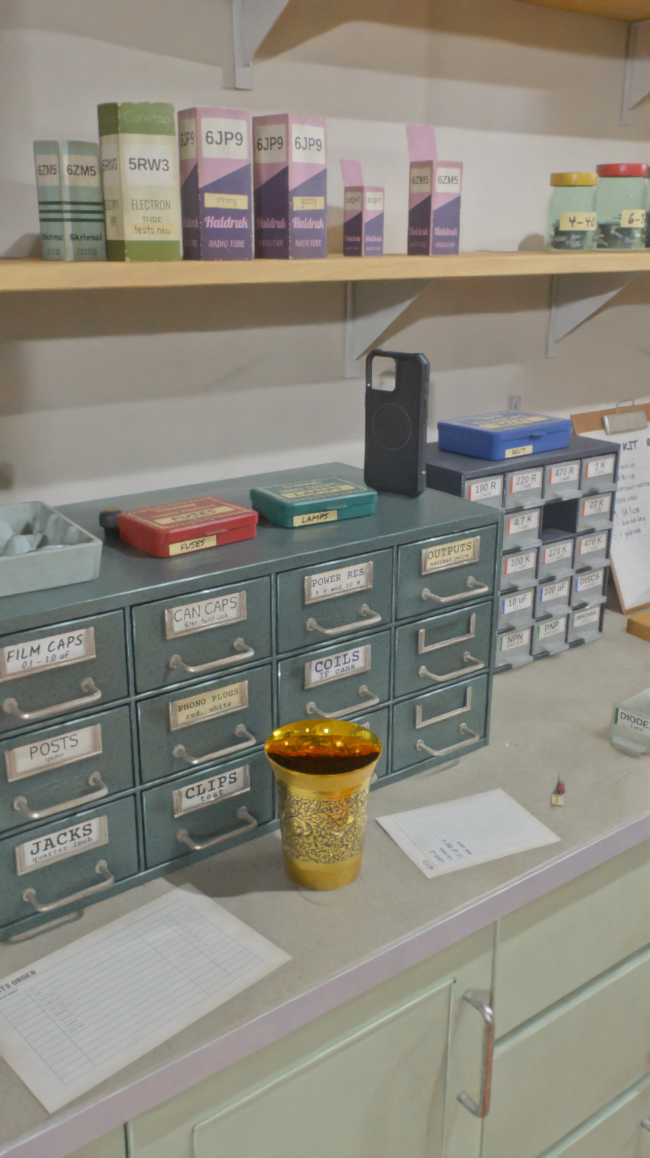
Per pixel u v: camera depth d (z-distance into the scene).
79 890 0.874
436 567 1.031
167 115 0.863
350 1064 0.877
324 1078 0.861
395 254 1.199
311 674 0.969
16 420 1.049
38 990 0.787
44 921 0.860
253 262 0.929
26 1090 0.697
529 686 1.313
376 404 1.111
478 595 1.086
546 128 1.385
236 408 1.204
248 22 1.070
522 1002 1.017
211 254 0.924
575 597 1.451
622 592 1.559
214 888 0.909
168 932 0.851
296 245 0.974
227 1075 0.789
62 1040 0.739
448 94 1.272
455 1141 1.008
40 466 1.077
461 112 1.291
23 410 1.050
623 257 1.230
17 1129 0.667
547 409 1.533
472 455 1.293
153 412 1.140
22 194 0.995
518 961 0.994
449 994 0.939
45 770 0.820
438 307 1.352
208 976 0.801
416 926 0.861
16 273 0.804
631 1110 1.223
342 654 0.987
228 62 1.088
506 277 1.412
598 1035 1.128
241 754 0.944
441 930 0.873
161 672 0.867
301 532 0.990
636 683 1.324
